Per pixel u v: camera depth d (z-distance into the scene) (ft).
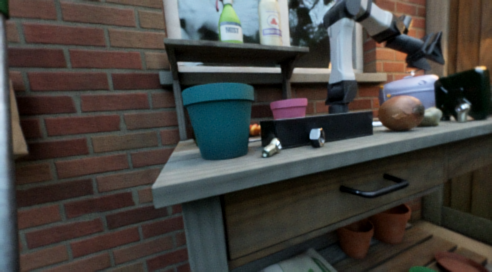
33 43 1.712
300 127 0.892
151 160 2.144
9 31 1.651
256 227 0.743
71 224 1.920
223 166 0.637
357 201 0.944
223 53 1.976
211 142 0.736
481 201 3.396
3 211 1.072
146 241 2.192
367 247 2.414
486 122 1.183
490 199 3.296
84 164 1.920
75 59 1.829
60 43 1.780
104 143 1.969
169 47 1.703
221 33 1.907
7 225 1.076
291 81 2.608
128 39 1.974
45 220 1.842
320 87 2.940
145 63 2.048
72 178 1.893
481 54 3.177
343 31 1.744
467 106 1.259
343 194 0.904
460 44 3.400
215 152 0.747
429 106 1.982
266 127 0.954
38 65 1.736
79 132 1.885
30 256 1.822
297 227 0.818
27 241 1.805
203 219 0.629
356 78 3.050
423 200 4.173
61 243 1.902
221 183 0.545
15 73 1.685
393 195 1.047
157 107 2.124
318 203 0.851
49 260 1.877
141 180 2.123
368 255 2.496
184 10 6.565
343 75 1.776
